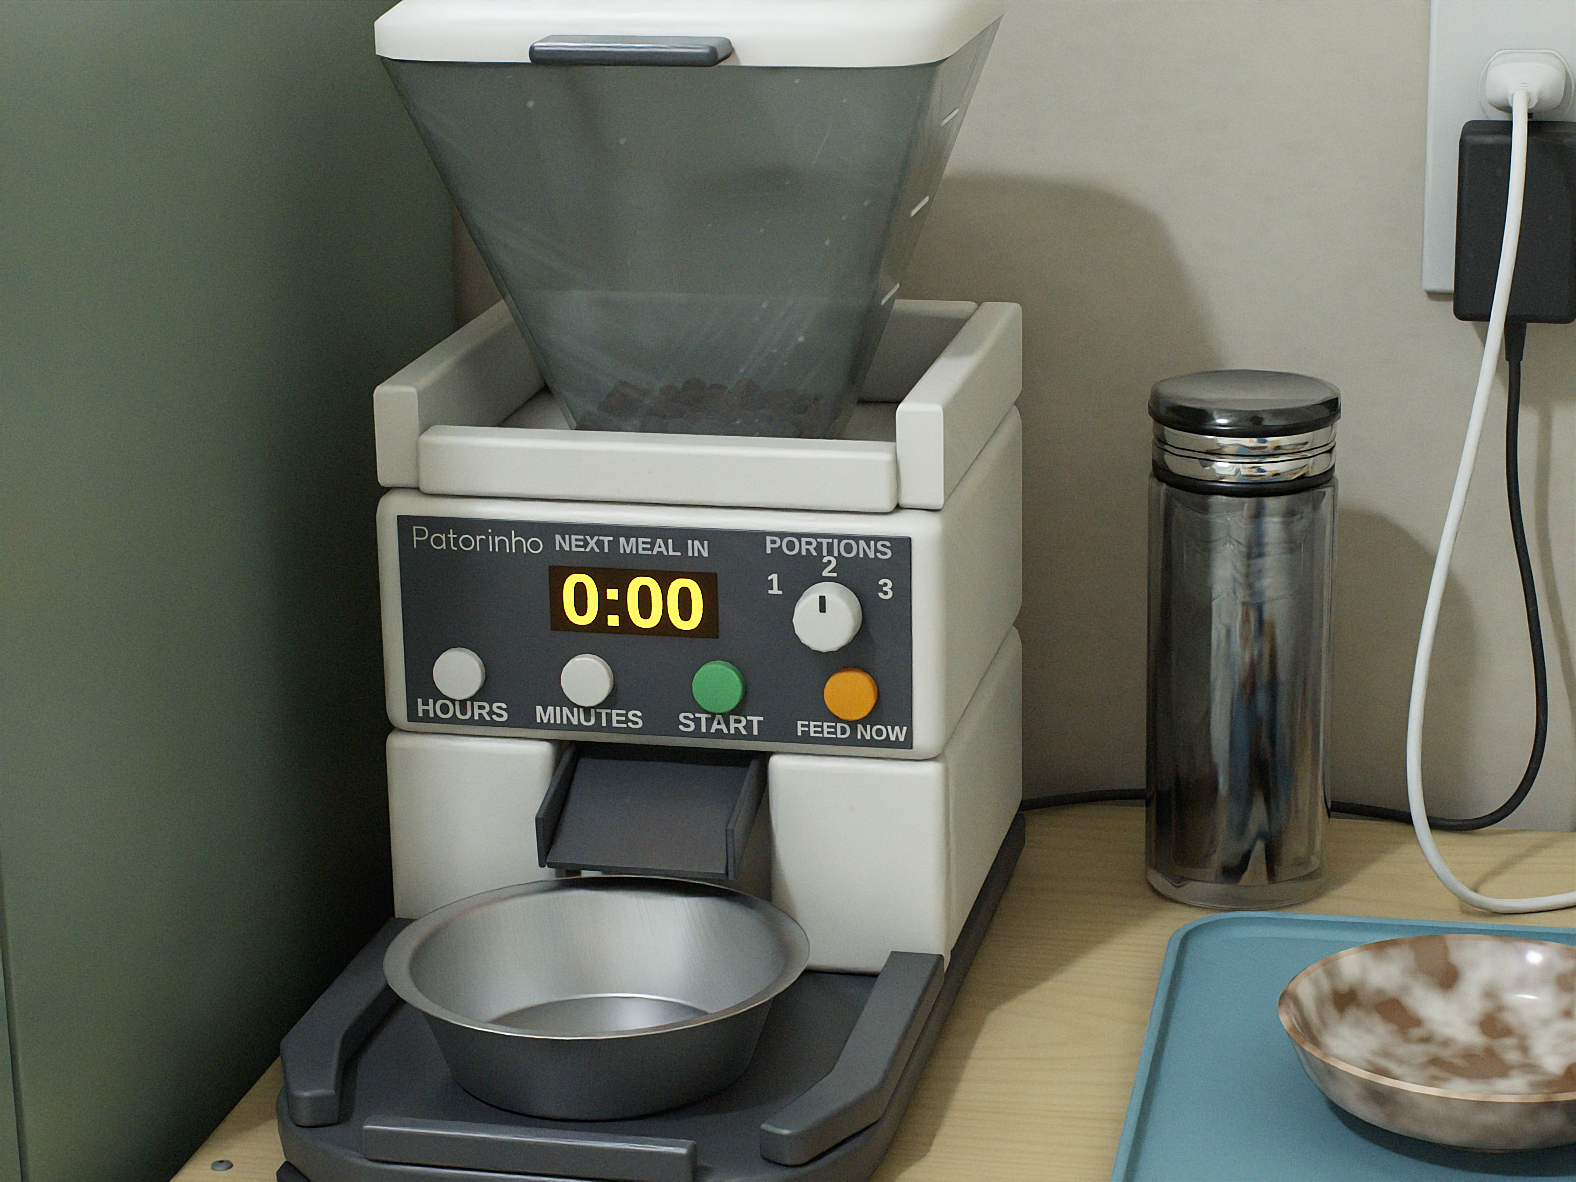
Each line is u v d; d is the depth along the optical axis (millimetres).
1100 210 1338
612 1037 1039
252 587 1187
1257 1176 1061
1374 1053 1121
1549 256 1267
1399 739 1372
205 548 1144
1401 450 1340
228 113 1146
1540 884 1296
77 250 1036
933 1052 1162
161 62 1091
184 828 1138
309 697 1245
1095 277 1346
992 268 1354
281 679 1217
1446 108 1295
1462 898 1257
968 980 1219
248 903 1196
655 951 1154
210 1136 1111
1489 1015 1142
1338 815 1386
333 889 1279
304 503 1232
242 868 1189
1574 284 1269
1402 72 1300
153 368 1096
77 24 1029
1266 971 1212
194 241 1123
